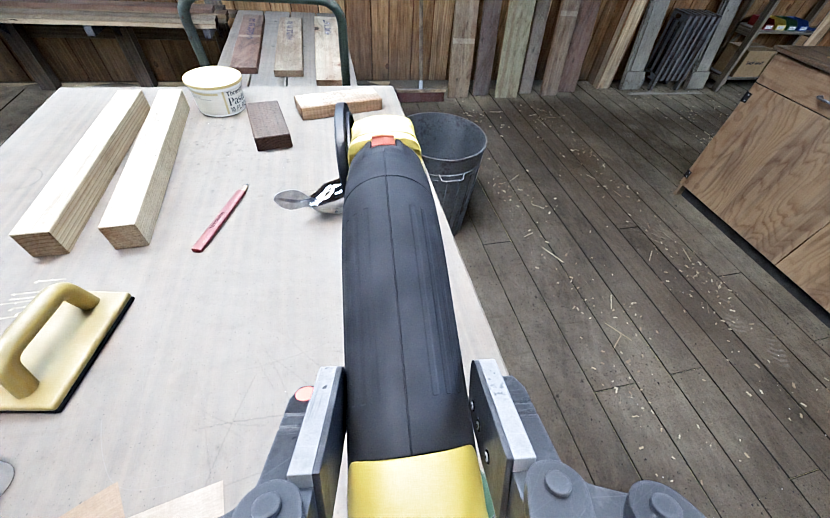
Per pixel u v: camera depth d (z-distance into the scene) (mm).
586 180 2284
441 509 85
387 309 104
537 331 1481
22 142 672
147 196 550
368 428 94
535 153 2459
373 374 98
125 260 511
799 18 3386
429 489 86
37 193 585
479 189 2114
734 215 1913
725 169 1930
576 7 2736
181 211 588
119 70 2545
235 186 643
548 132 2679
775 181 1716
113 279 488
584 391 1323
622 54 3165
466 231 1854
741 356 1492
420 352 100
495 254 1760
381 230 115
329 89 944
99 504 325
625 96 3300
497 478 83
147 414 379
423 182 141
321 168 704
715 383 1397
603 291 1664
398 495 86
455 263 567
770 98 1696
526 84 3065
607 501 71
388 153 148
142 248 529
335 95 858
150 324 449
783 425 1308
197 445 364
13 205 563
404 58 2942
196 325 454
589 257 1808
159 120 685
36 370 383
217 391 402
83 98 799
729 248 1960
